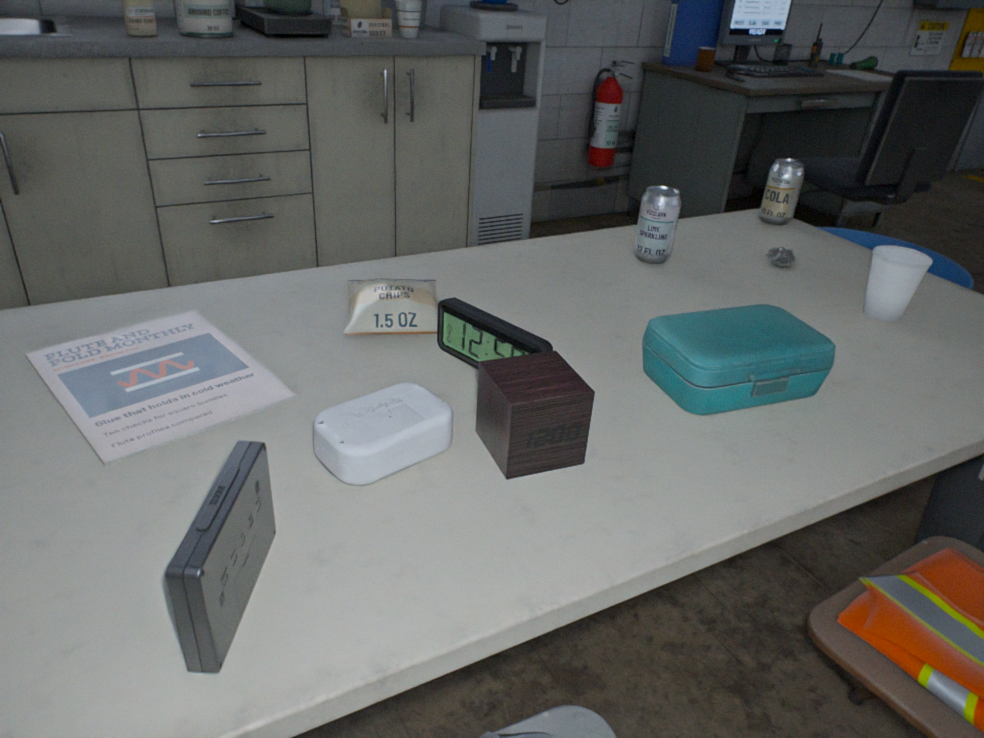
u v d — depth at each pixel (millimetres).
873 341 1075
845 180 2986
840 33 4096
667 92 3464
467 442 798
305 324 1012
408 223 2722
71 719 497
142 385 849
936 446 847
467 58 2535
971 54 4666
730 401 870
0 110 1984
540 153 3534
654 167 3643
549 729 825
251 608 587
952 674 867
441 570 635
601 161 3554
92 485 701
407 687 562
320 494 710
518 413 709
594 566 650
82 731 490
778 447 826
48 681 521
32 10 2376
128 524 660
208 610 502
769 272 1287
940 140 2866
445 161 2676
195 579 483
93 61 2031
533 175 3096
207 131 2252
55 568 610
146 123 2163
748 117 4003
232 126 2279
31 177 2089
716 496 745
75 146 2105
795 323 935
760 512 727
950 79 2712
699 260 1317
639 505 725
